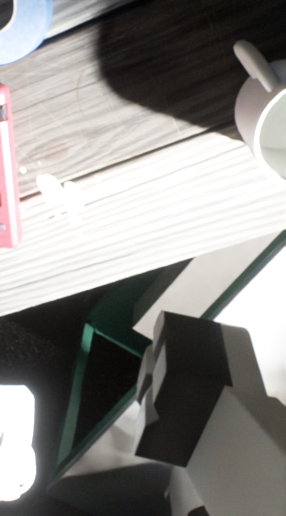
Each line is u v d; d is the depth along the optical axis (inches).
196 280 43.12
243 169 17.78
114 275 20.23
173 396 2.63
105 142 17.55
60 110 17.08
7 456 15.86
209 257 41.95
